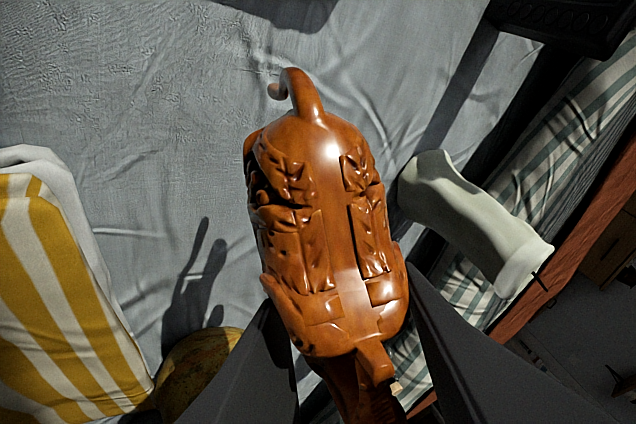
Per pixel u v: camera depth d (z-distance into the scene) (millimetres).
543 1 135
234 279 206
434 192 200
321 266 57
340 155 59
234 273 202
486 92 215
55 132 101
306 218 57
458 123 221
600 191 337
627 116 244
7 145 93
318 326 54
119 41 96
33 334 105
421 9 149
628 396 1470
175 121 127
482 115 229
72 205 107
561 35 129
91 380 139
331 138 59
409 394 328
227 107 135
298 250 57
